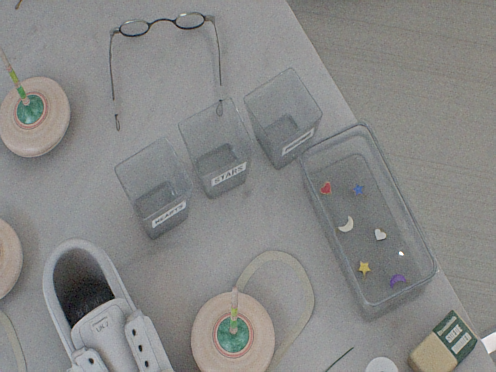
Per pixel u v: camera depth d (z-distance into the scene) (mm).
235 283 935
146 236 950
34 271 939
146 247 946
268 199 962
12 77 891
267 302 929
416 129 1848
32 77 972
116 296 842
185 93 999
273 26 1024
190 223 954
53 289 836
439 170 1821
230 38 1020
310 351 914
